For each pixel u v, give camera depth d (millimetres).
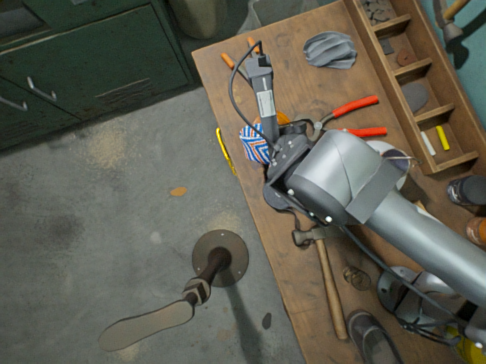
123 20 849
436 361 676
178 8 1139
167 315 605
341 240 714
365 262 706
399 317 586
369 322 619
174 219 1339
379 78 763
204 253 1293
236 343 1265
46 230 1340
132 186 1362
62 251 1326
